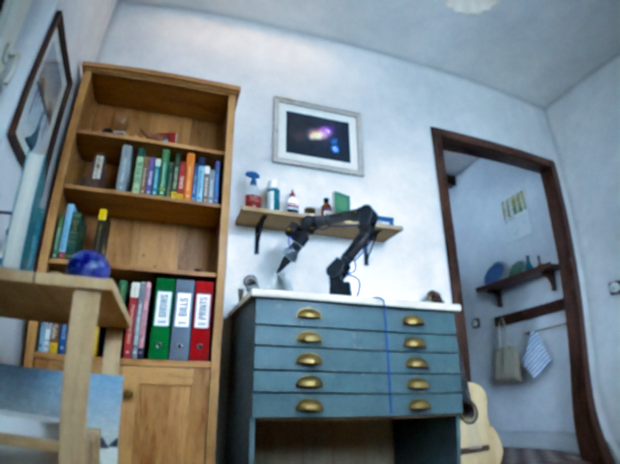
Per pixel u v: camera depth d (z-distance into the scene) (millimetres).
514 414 3200
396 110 2641
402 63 2804
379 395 1462
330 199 2289
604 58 2592
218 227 1948
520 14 2287
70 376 648
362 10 2429
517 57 2659
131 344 1528
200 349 1584
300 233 1842
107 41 2210
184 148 1834
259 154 2250
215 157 1901
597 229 2621
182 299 1625
